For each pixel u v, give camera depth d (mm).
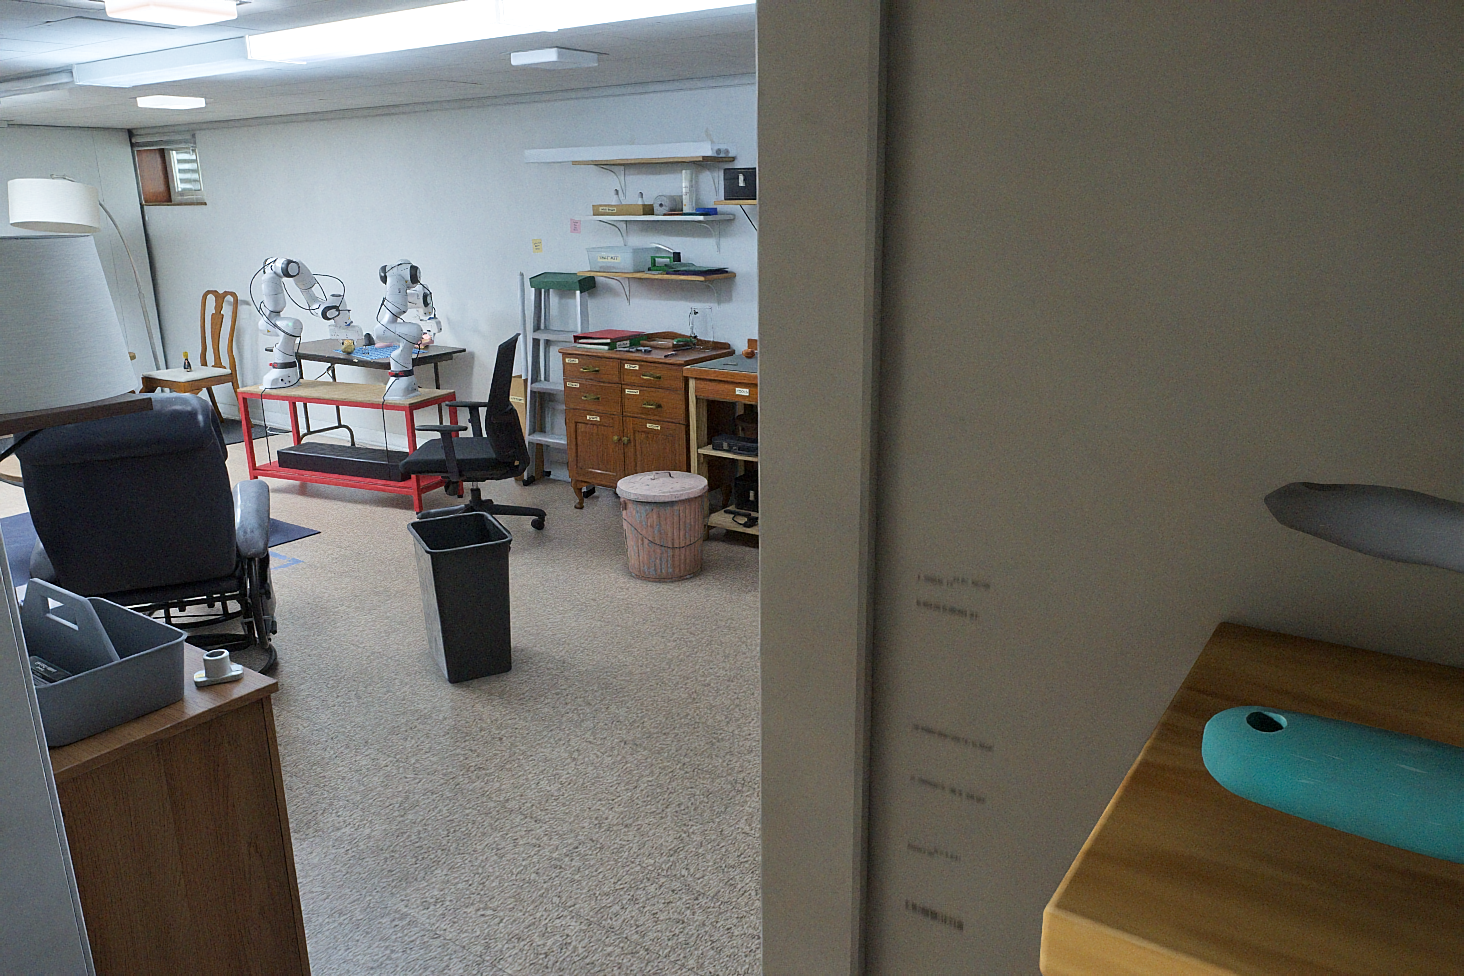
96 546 3214
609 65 4540
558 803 2938
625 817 2868
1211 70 372
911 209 448
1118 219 401
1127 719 445
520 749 3228
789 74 450
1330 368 372
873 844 538
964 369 451
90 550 3215
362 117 6560
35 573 3300
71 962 1596
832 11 432
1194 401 401
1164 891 253
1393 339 360
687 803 2929
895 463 480
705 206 5264
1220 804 289
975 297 440
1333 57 351
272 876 2002
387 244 6702
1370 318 362
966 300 443
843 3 429
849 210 449
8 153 7398
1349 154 355
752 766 3114
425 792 3002
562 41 3810
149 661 1799
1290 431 384
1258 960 230
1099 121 397
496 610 3665
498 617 3676
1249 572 404
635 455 5342
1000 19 409
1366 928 240
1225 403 395
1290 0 354
